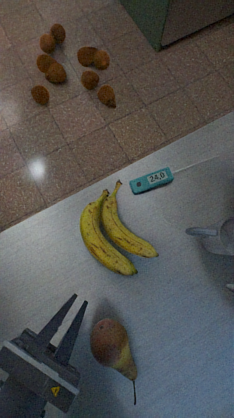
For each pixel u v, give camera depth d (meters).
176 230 0.450
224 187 0.471
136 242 0.410
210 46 1.652
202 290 0.425
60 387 0.236
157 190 0.469
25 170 1.433
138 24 1.672
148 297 0.422
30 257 0.438
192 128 1.503
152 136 1.489
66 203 0.462
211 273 0.432
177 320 0.413
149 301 0.421
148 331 0.409
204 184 0.472
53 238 0.446
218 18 1.609
